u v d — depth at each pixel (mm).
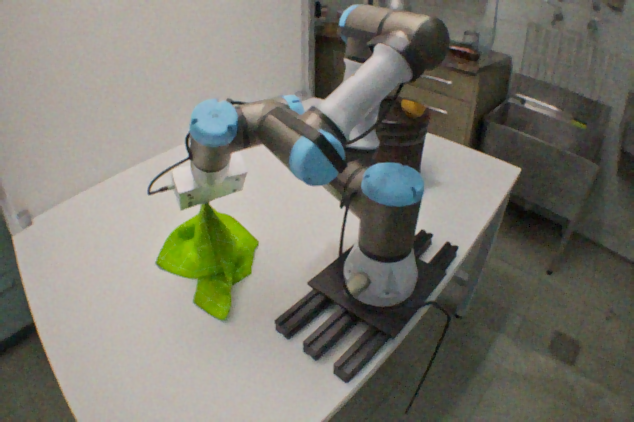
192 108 1137
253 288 659
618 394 987
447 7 1889
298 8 1294
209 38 1070
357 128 560
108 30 799
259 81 1311
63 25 687
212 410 453
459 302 1397
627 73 1307
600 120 1474
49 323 539
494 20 1733
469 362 1253
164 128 1084
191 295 637
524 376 1165
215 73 1149
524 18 1603
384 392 1173
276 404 469
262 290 655
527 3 1546
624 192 1565
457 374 1214
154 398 456
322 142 394
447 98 1589
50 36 671
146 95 986
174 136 1126
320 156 403
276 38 1282
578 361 1173
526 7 1562
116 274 667
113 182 964
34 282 619
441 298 1537
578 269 1629
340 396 482
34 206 807
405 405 1124
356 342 530
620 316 1325
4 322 1041
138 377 483
